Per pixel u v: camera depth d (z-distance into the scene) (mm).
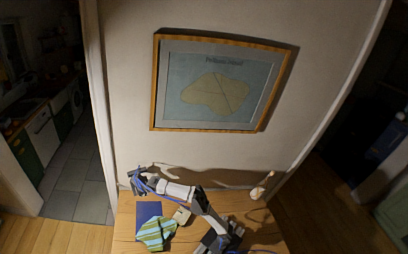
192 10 522
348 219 1353
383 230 1088
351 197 1587
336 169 2003
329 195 1694
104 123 827
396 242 894
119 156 992
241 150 915
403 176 1093
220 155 947
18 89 2279
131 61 656
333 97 646
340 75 571
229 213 983
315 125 766
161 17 547
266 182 948
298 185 1917
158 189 776
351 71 542
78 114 3484
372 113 1435
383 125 1282
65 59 3805
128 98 760
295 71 604
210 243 800
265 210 966
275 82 633
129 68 675
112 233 1596
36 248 1411
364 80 1568
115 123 849
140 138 899
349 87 579
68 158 2519
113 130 877
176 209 1038
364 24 408
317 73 590
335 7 409
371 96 1571
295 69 598
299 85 640
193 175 1069
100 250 1448
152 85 692
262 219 916
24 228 1571
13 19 2116
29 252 1368
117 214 1018
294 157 933
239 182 1106
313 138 807
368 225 1208
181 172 1054
